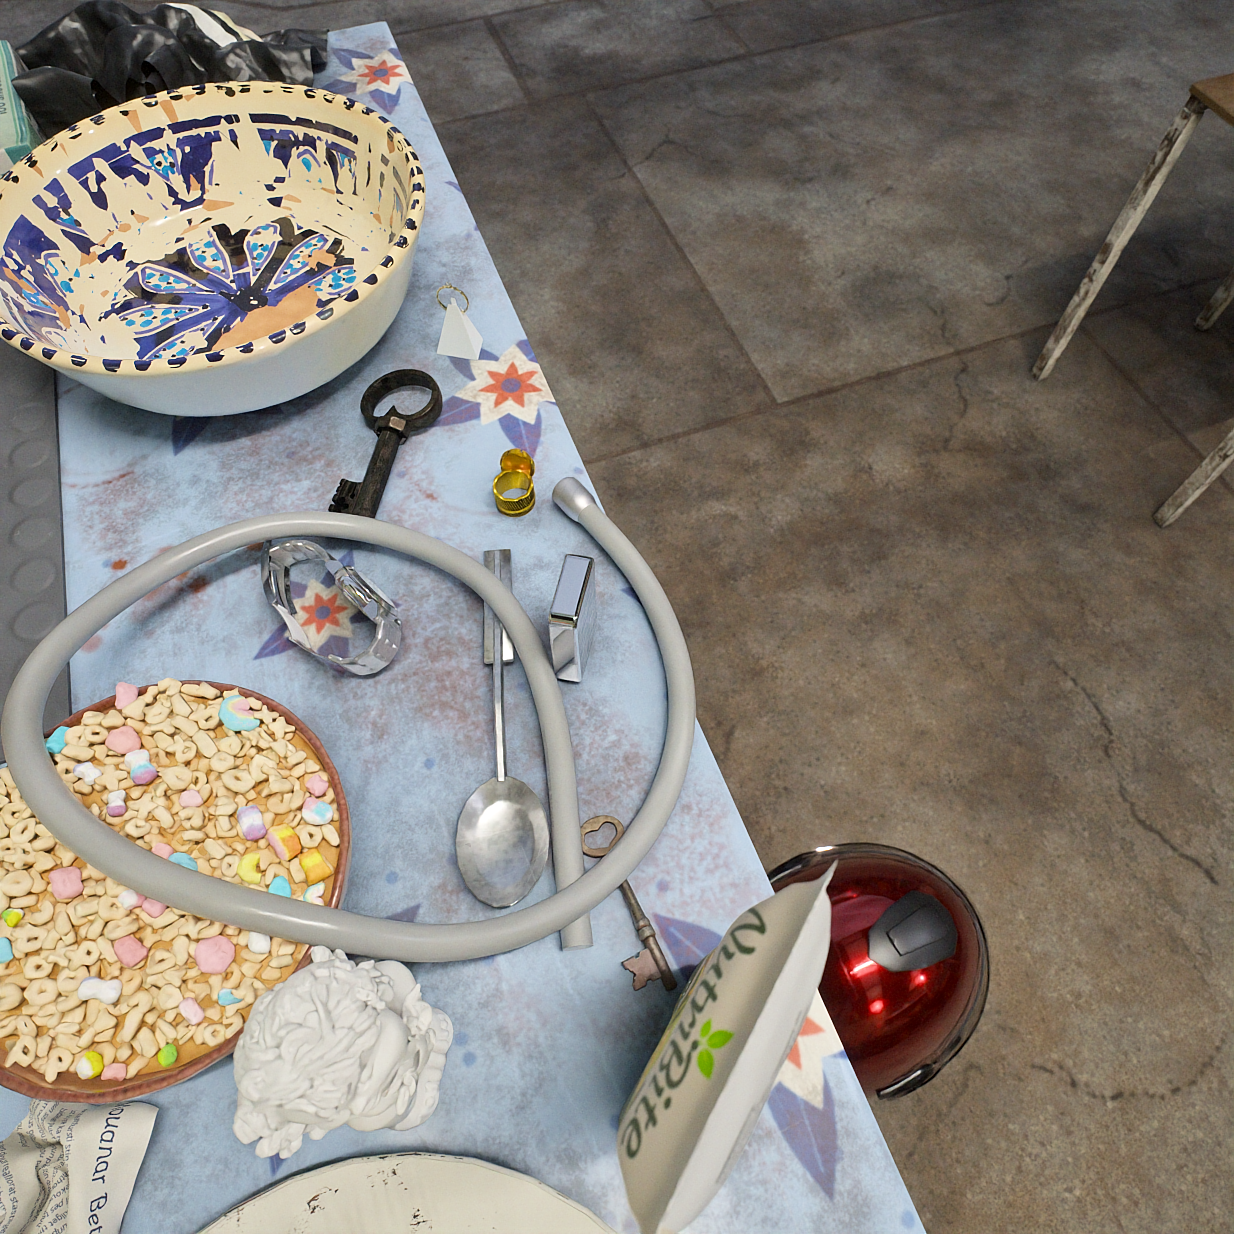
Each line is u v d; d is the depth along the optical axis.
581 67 2.012
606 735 0.386
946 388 1.485
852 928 0.814
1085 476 1.384
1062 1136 0.932
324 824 0.303
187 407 0.445
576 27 2.103
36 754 0.296
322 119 0.523
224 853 0.293
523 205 1.758
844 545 1.324
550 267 1.660
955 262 1.648
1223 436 1.421
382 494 0.449
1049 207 1.728
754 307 1.594
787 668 1.220
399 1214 0.283
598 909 0.348
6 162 0.541
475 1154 0.306
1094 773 1.136
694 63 2.014
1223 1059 0.966
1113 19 2.084
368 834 0.365
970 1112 0.944
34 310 0.469
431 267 0.547
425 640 0.412
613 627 0.414
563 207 1.752
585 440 1.439
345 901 0.351
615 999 0.331
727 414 1.463
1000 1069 0.965
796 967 0.179
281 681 0.402
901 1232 0.293
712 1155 0.163
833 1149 0.306
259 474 0.464
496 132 1.888
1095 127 1.862
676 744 0.370
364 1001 0.238
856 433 1.437
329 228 0.549
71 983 0.274
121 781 0.307
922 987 0.793
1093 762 1.143
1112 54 2.007
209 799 0.308
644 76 1.990
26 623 0.416
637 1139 0.171
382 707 0.394
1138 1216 0.895
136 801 0.299
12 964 0.283
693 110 1.917
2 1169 0.281
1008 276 1.626
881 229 1.701
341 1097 0.218
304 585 0.428
